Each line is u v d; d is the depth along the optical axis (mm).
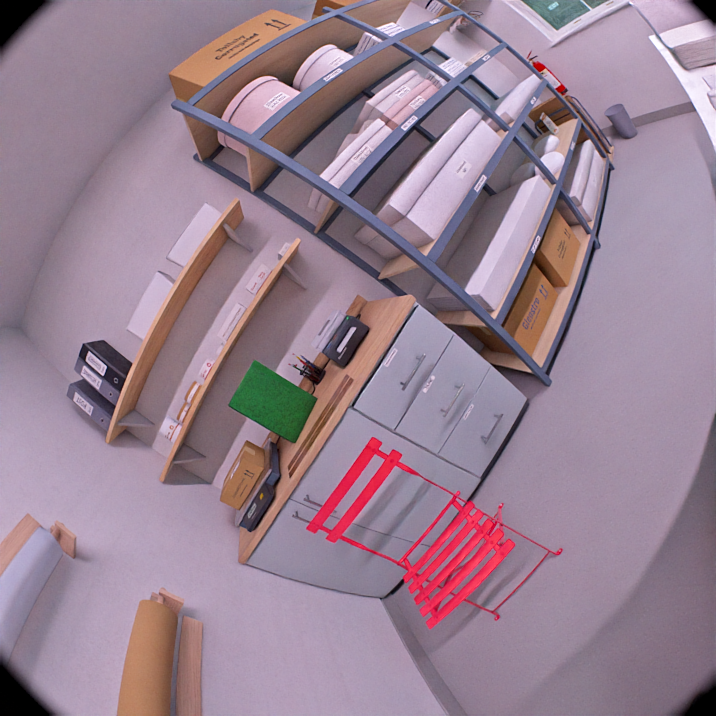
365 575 1185
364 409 1075
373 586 1211
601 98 1319
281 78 1094
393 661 786
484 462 1288
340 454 1068
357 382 1042
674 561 381
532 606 730
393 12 1078
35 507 407
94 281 1104
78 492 650
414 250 1046
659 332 872
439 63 1505
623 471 779
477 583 648
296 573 1078
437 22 917
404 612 1169
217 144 1165
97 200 1023
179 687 270
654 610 321
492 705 451
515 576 892
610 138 1612
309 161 1389
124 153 1023
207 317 1350
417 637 990
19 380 699
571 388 1224
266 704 367
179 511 1051
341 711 434
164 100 1025
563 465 1048
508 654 626
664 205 971
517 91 1205
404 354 1095
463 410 1207
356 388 1043
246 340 1425
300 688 491
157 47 609
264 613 793
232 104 824
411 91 1026
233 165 1269
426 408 1150
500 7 999
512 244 1210
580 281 1361
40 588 186
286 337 1484
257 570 1026
